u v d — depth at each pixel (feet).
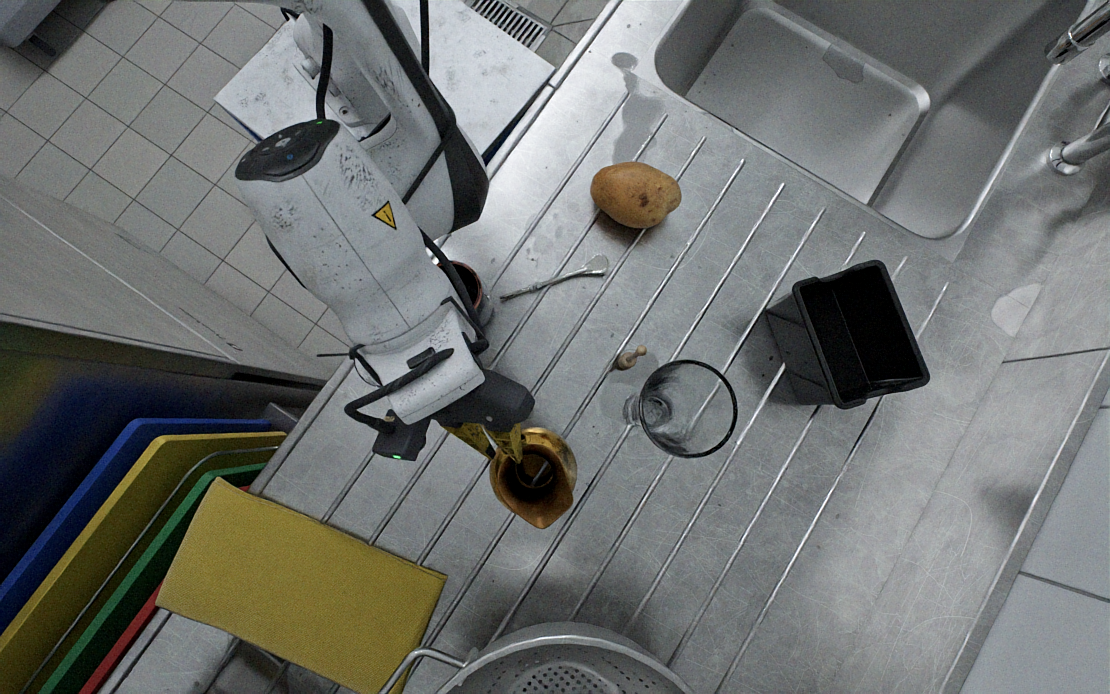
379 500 1.910
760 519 1.905
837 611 1.856
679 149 2.139
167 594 1.806
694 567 1.878
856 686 1.718
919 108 3.405
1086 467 1.520
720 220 2.090
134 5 5.571
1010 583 1.501
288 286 5.081
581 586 1.865
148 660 1.820
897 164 3.299
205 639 1.831
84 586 2.281
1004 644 1.433
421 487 1.918
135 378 2.306
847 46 3.446
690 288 2.045
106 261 3.216
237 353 3.127
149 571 2.152
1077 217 2.099
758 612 1.854
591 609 1.853
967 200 2.189
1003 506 1.622
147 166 5.276
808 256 2.068
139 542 2.459
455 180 1.210
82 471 2.350
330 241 0.903
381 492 1.915
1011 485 1.641
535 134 2.147
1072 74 2.202
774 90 3.444
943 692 1.454
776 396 1.978
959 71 3.155
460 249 2.066
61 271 2.492
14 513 2.152
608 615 1.850
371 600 1.822
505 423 1.295
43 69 5.454
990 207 2.105
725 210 2.097
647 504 1.912
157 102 5.390
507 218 2.088
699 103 3.424
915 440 1.954
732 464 1.937
